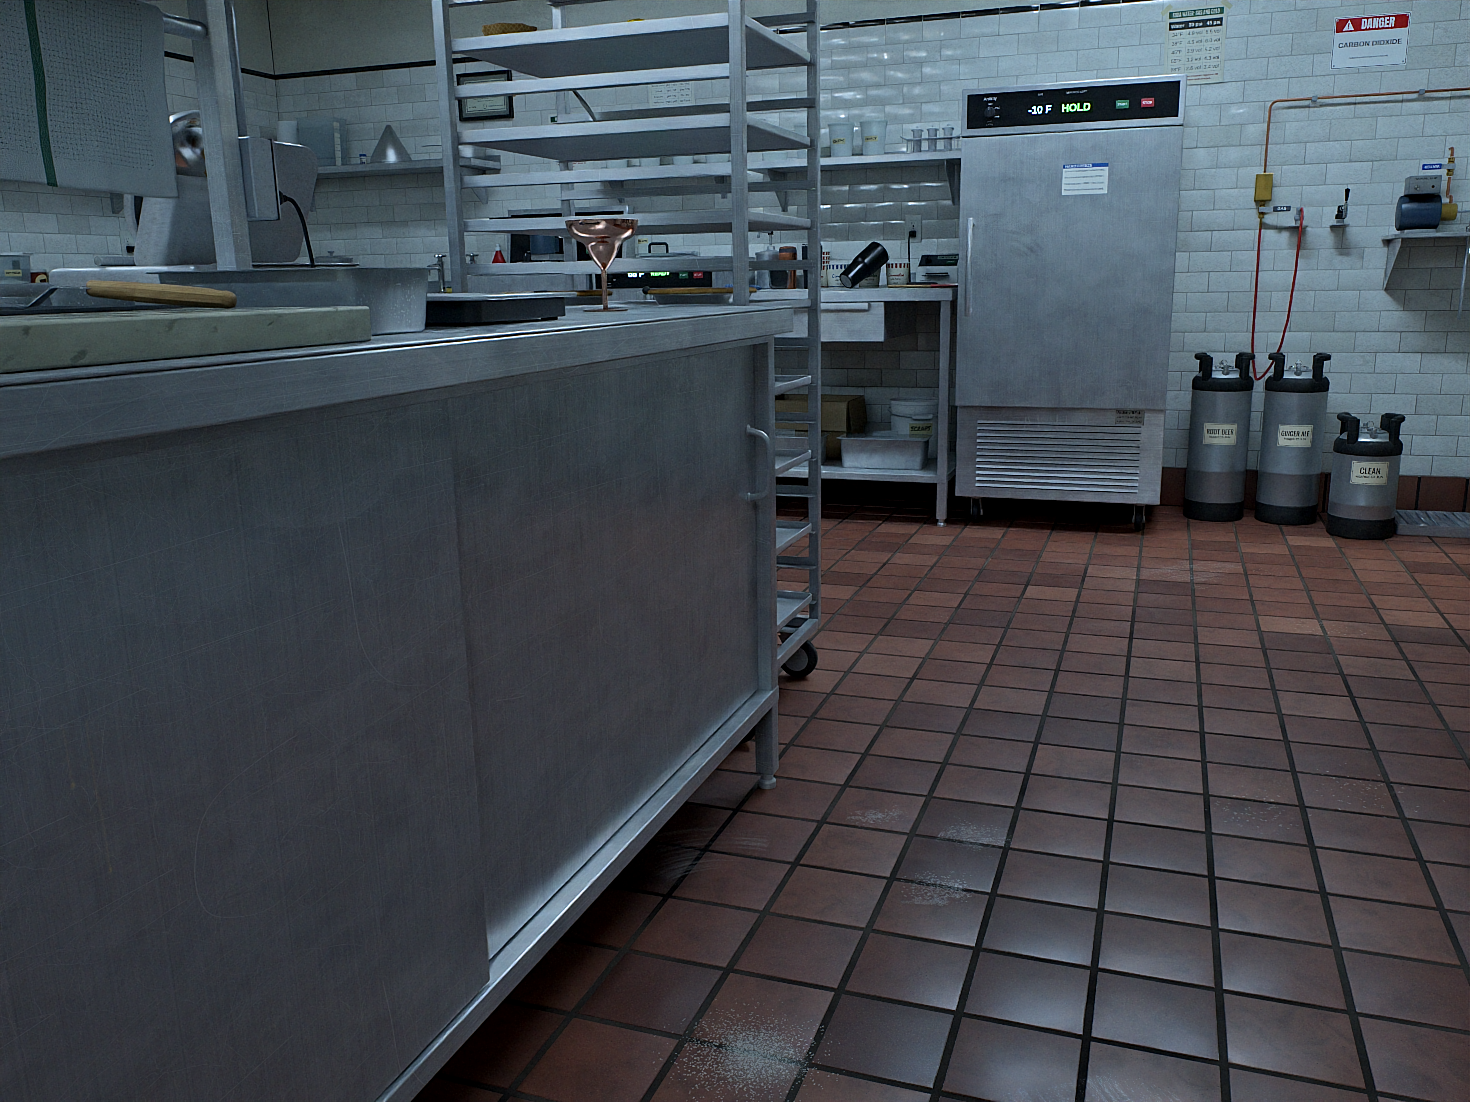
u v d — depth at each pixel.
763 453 2.093
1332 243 4.475
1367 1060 1.448
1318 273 4.513
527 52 2.366
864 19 4.872
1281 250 4.539
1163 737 2.456
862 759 2.376
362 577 1.039
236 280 1.142
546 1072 1.450
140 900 0.828
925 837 2.042
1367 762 2.314
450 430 1.193
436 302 1.348
